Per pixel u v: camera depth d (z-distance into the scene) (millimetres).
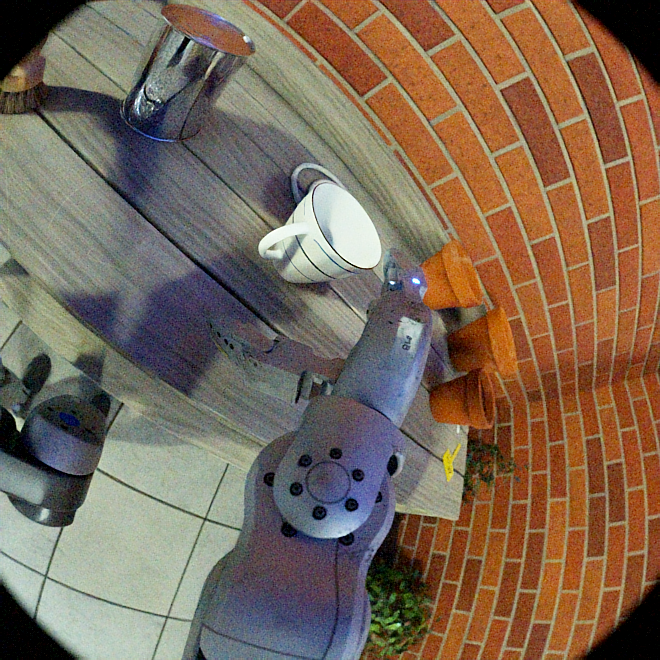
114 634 363
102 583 442
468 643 474
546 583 474
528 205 437
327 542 72
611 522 448
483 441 1013
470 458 758
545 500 677
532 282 571
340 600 54
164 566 615
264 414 231
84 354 514
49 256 126
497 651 392
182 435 654
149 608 501
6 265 371
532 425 893
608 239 395
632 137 221
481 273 606
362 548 72
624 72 143
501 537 701
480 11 195
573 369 729
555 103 265
